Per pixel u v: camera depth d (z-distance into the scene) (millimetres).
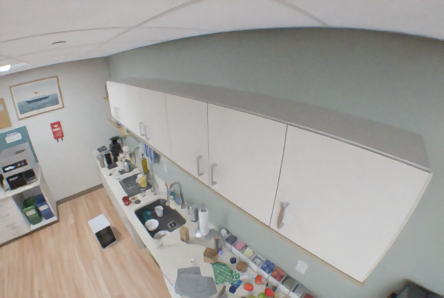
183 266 1444
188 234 1665
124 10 452
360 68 624
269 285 1278
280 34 825
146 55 1880
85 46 1129
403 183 363
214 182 953
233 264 1462
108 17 498
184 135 1057
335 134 505
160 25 755
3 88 2041
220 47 1126
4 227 2063
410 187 350
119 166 2848
